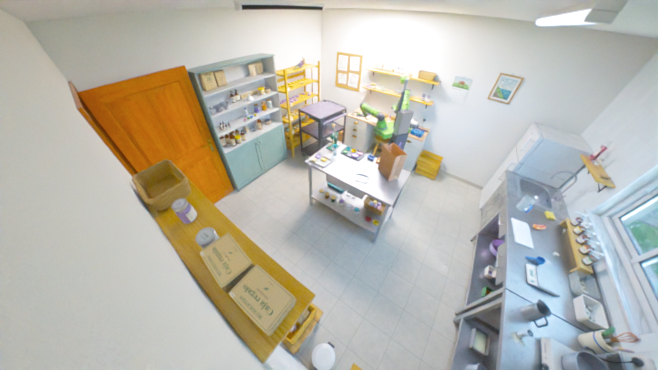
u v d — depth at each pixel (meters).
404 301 2.039
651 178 1.198
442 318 1.892
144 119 1.851
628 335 0.864
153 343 0.172
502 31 2.108
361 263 2.386
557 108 2.144
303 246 2.563
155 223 0.759
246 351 0.450
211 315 0.451
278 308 0.528
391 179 2.241
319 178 3.559
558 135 2.040
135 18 1.590
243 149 2.977
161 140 2.070
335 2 1.877
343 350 1.718
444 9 1.855
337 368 1.613
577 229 1.491
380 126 2.754
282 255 2.463
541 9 0.924
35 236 0.133
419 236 2.659
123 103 1.655
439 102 3.050
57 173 0.242
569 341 1.029
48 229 0.152
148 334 0.176
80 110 0.871
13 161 0.165
